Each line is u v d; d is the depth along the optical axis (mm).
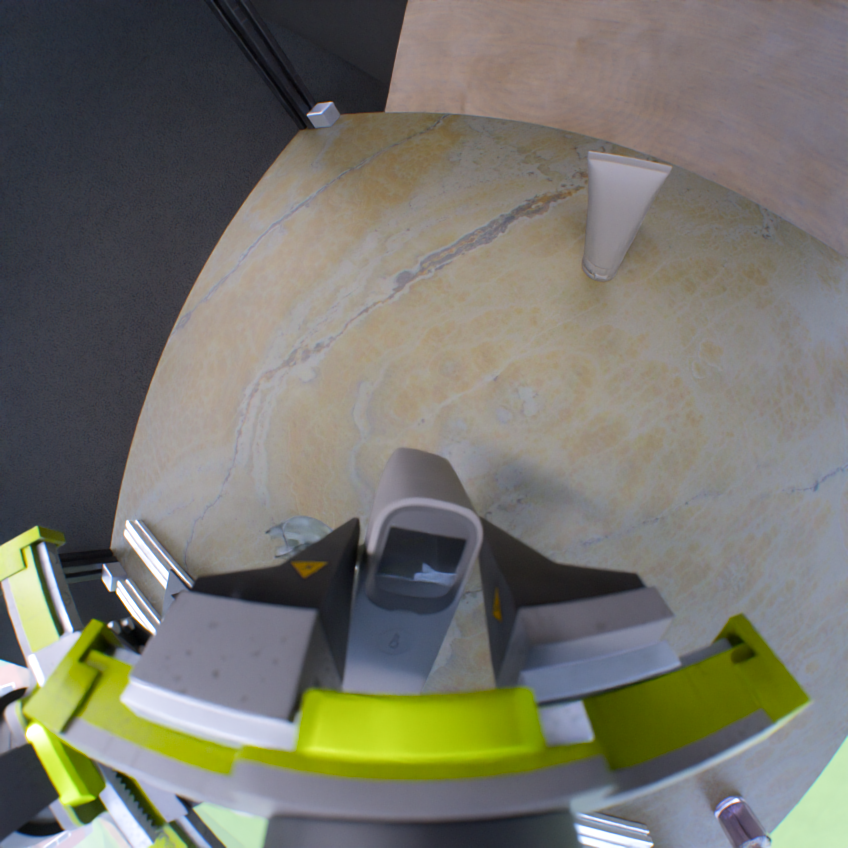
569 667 62
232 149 941
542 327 317
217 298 445
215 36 708
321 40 883
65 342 821
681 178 286
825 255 220
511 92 554
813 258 226
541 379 312
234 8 208
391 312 361
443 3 458
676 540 259
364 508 342
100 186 733
